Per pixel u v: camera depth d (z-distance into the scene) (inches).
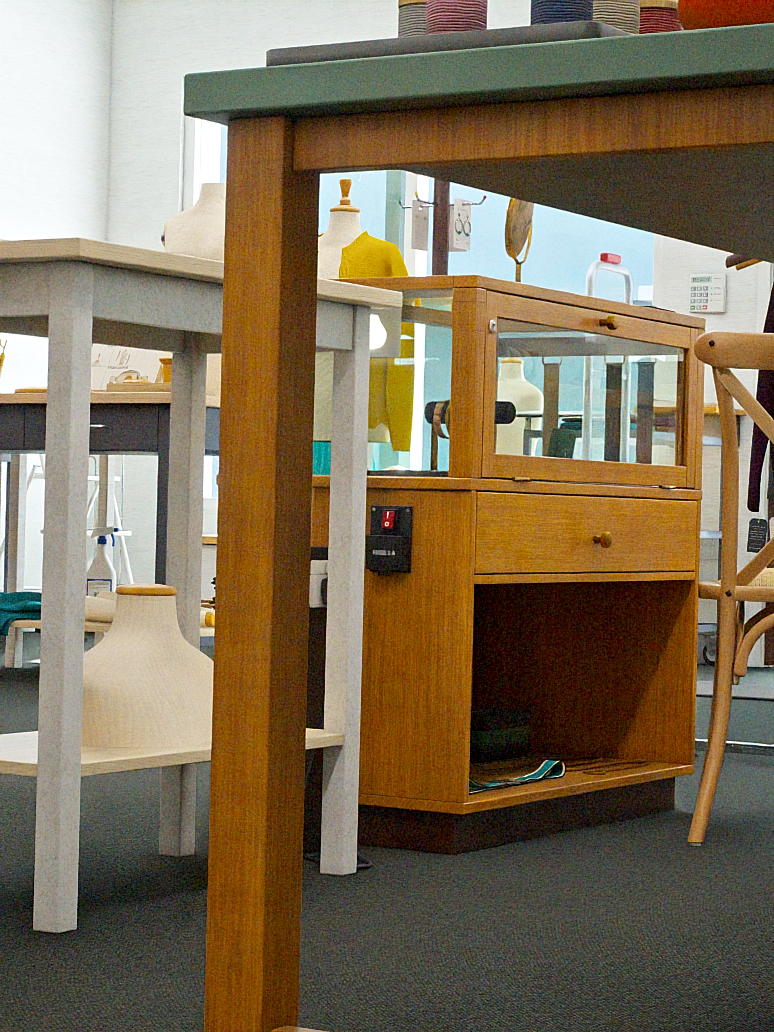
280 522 73.33
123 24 451.04
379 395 290.00
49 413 129.12
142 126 448.50
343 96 70.84
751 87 65.96
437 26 72.19
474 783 167.20
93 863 154.18
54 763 128.64
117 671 140.02
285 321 73.33
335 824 151.78
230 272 73.95
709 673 365.22
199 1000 111.98
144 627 143.56
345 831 151.65
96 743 139.65
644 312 182.05
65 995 112.34
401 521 163.57
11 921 131.93
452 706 161.56
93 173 448.62
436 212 185.27
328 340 149.28
